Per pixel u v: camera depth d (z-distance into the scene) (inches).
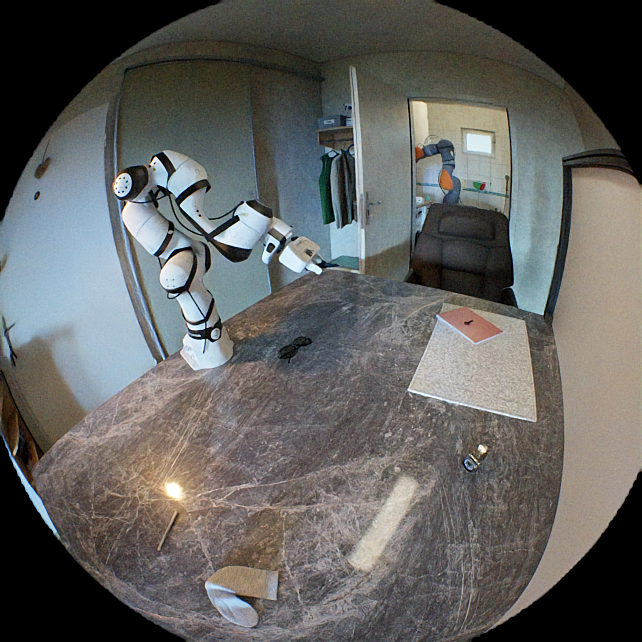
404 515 18.28
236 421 27.86
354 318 44.74
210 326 34.04
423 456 22.96
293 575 14.38
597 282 19.94
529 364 31.42
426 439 24.55
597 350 18.12
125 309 53.54
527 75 39.01
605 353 15.99
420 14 25.92
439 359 34.36
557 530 11.45
